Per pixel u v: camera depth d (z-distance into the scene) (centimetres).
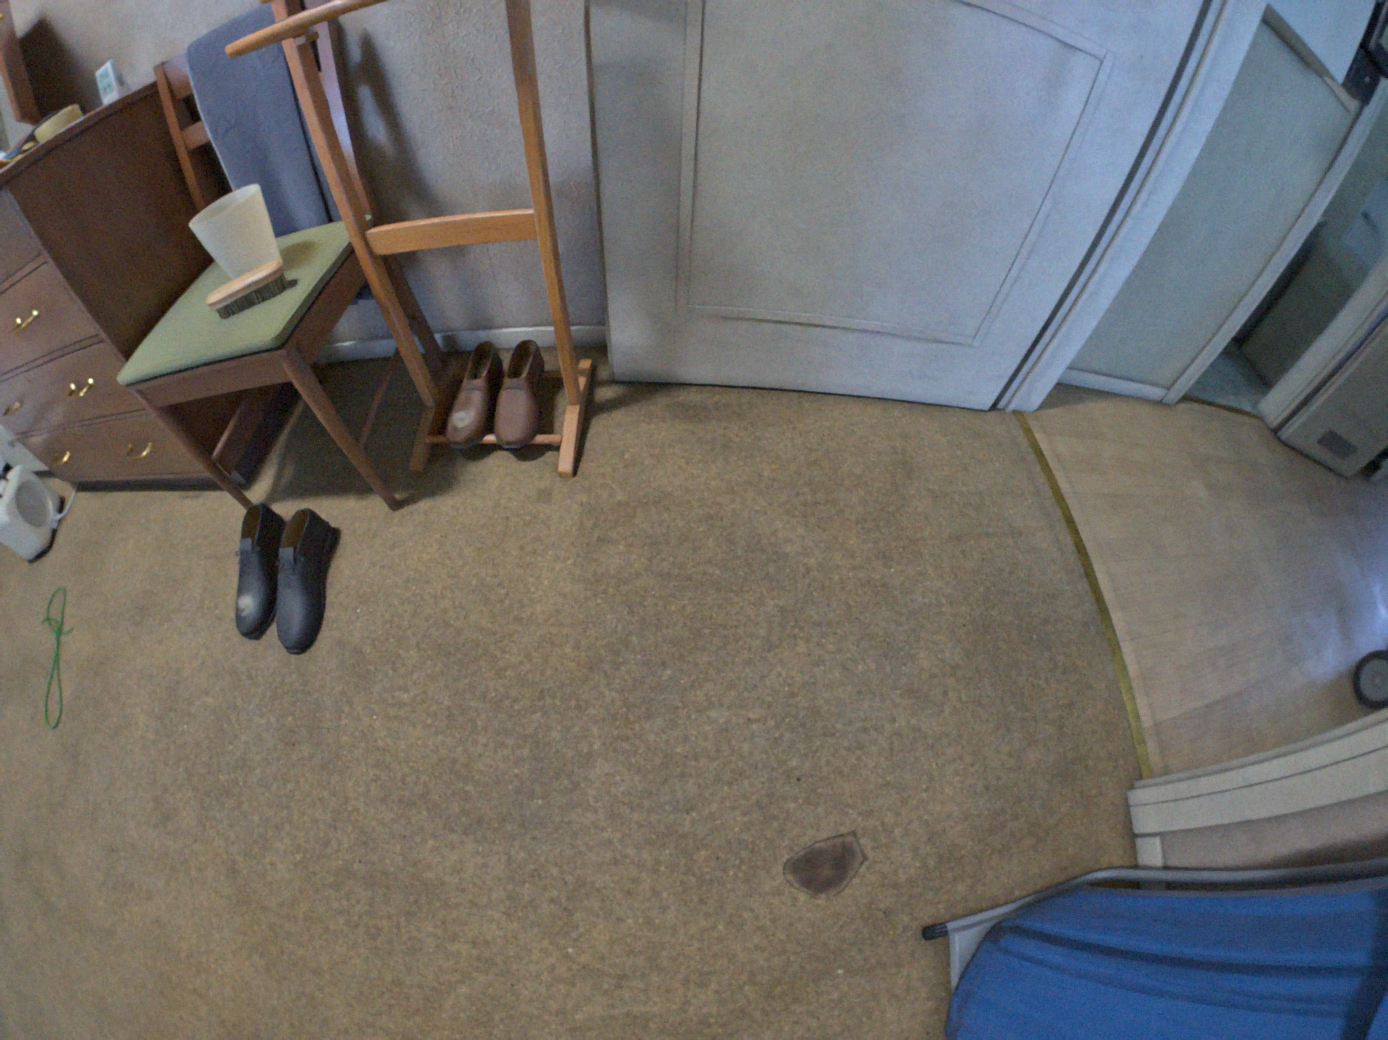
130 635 68.0
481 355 102.7
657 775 65.9
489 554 84.8
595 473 95.4
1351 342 76.4
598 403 105.9
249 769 59.1
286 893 49.1
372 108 63.2
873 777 65.6
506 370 105.2
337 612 76.7
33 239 28.5
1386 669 49.2
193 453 67.5
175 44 38.2
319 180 65.7
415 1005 43.1
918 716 70.8
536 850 58.8
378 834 57.3
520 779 64.4
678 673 74.6
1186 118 42.3
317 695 68.1
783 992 47.9
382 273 71.2
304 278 58.5
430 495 91.4
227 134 52.0
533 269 98.5
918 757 67.1
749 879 57.6
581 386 101.8
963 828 60.2
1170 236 74.9
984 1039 29.5
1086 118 48.4
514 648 75.7
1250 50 30.9
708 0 45.1
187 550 80.8
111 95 33.2
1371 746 18.0
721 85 55.9
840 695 73.0
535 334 112.7
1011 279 77.9
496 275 99.0
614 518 89.9
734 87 56.0
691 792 64.6
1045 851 56.4
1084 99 46.1
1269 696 65.4
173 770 55.5
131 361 50.6
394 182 77.0
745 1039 43.9
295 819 56.1
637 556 85.8
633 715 70.8
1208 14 25.4
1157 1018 15.0
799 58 51.4
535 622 78.3
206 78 42.4
